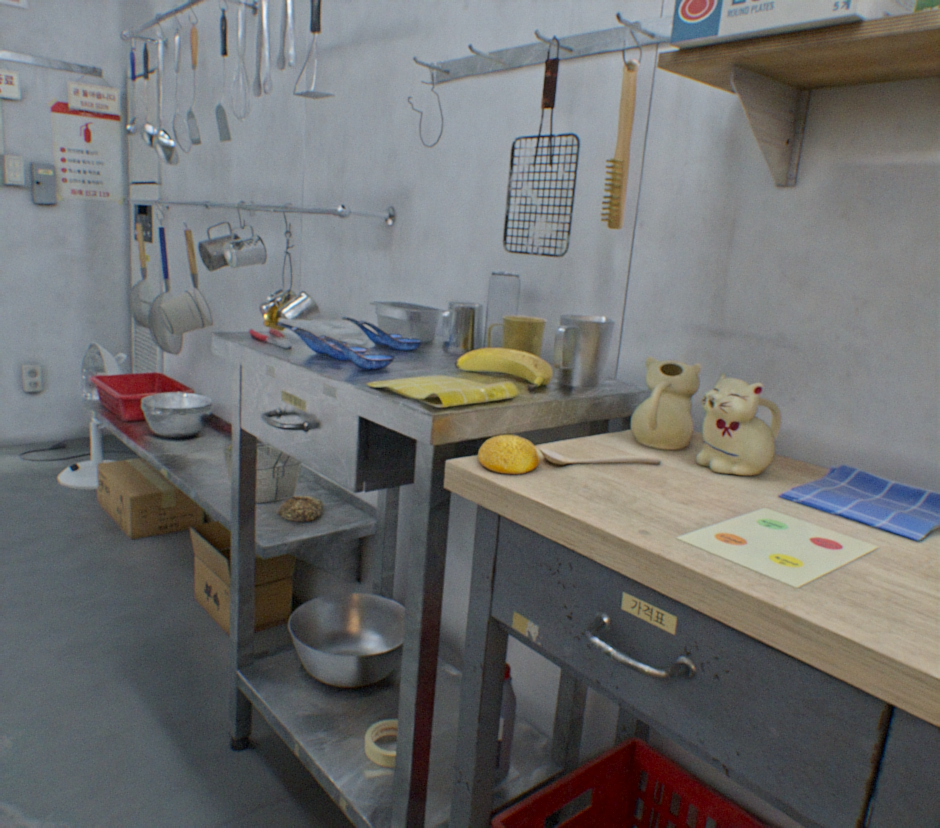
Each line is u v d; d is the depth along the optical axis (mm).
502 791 1282
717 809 1084
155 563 2454
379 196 1779
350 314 1923
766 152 978
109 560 2450
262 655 1627
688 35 880
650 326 1220
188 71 2604
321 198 1985
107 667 1879
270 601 2100
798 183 1016
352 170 1859
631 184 1225
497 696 965
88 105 3394
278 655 1632
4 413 3484
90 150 3470
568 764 1353
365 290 1860
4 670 1835
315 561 1902
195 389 2806
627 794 1211
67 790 1475
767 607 603
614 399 1152
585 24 1269
